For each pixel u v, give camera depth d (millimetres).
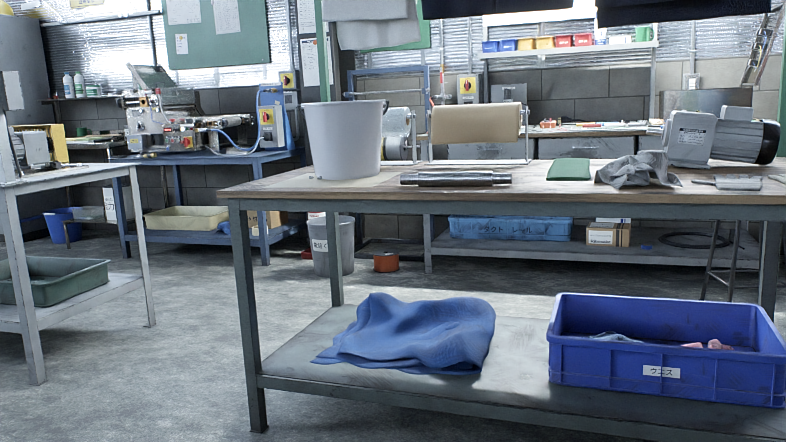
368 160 1975
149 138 4345
